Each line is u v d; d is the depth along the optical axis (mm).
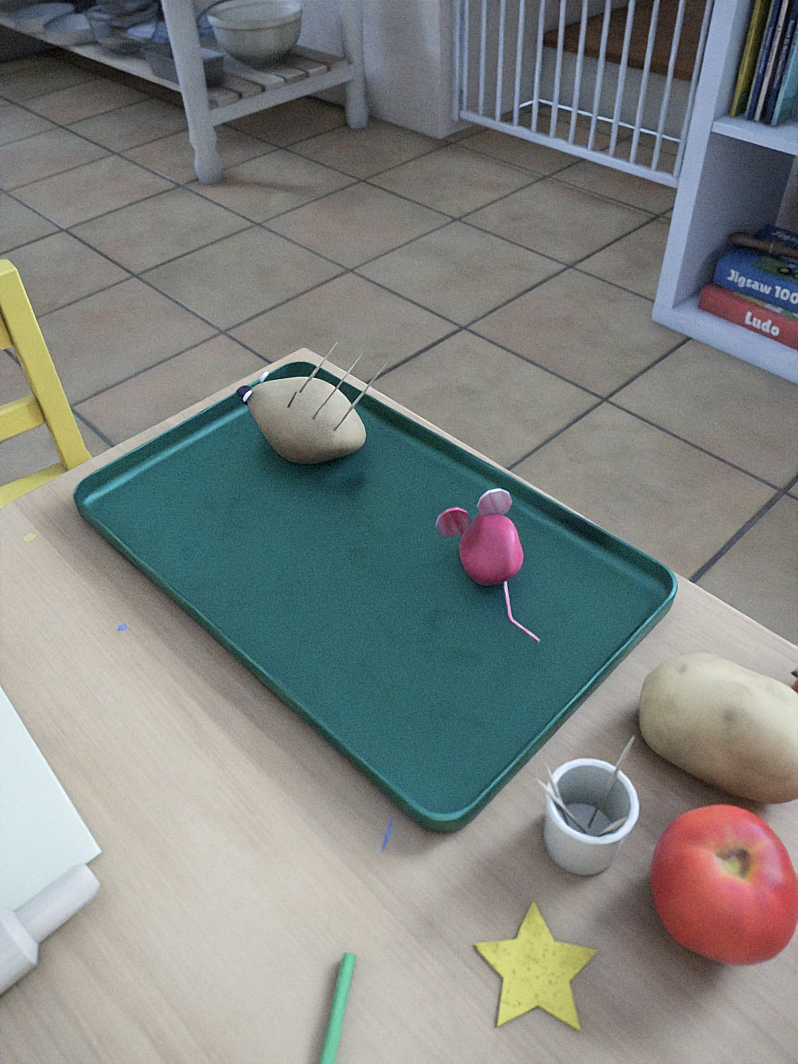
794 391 1474
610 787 396
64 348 1656
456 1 2137
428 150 2309
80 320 1730
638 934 374
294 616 509
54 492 601
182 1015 357
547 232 1935
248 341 1649
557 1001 354
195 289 1803
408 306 1721
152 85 2812
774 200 1691
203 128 2096
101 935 382
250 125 2499
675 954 368
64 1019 357
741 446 1373
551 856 400
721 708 401
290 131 2451
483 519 509
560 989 358
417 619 504
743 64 1307
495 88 2424
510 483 568
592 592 514
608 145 2295
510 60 2408
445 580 525
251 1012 357
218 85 2178
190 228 2016
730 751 393
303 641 495
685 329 1605
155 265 1889
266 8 2314
